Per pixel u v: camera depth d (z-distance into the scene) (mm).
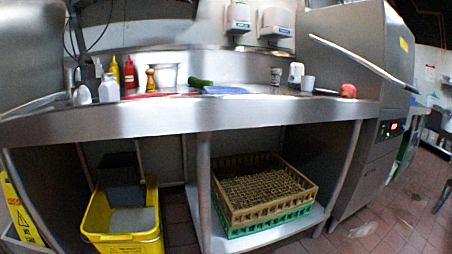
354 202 863
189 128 394
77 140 319
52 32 573
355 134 704
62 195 693
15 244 377
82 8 476
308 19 986
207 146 481
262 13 1030
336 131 928
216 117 405
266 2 1032
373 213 1069
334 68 881
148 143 1130
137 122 354
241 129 1307
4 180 453
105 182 753
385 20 487
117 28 830
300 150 1263
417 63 2363
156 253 678
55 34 608
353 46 719
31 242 506
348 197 834
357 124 688
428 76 2123
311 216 889
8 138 235
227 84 1032
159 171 1221
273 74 1016
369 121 704
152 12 863
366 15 579
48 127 283
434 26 1477
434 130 2004
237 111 415
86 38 780
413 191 1169
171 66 831
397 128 794
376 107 618
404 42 588
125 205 827
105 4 743
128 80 835
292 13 1111
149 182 1005
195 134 469
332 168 967
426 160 1739
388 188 1331
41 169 546
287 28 946
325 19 851
